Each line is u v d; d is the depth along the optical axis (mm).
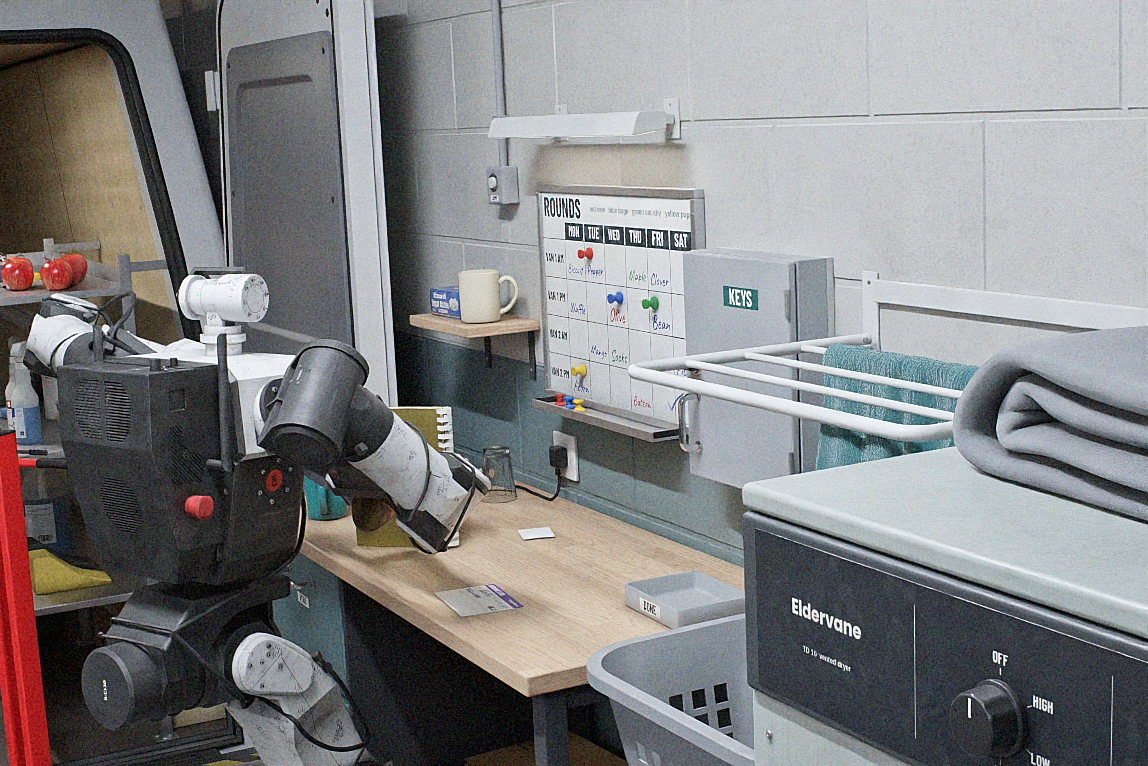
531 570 2660
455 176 3428
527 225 3162
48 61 5196
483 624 2387
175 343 2705
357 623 2877
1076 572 957
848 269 2301
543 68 3030
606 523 2941
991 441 1221
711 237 2600
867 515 1113
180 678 2211
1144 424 1069
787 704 1203
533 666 2195
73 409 2201
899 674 1080
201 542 2183
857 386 2083
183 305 2302
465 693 2995
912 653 1065
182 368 2157
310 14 3398
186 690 2231
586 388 2996
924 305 2151
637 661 2069
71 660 5112
